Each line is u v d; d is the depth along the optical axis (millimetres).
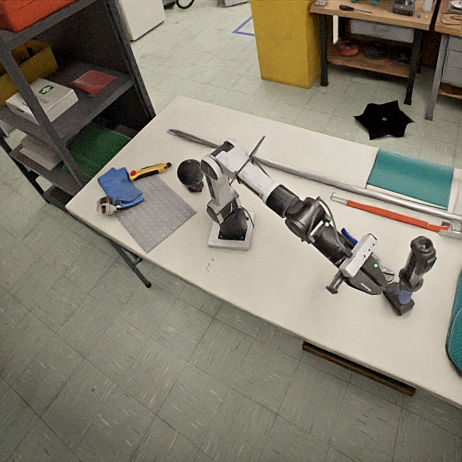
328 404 1271
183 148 1484
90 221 1211
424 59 3040
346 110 2719
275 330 1527
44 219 2080
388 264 1022
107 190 1304
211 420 1252
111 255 1874
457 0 2262
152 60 3541
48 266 1820
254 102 2880
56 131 1250
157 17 4083
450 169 1255
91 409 1297
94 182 1359
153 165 1389
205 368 1406
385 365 801
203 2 4609
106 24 1495
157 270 1798
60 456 1201
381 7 2446
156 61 3518
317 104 2801
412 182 1252
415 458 1125
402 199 1203
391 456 1133
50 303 1652
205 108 1683
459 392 738
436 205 1166
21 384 1380
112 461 1177
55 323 1572
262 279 1019
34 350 1479
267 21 2726
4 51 1014
